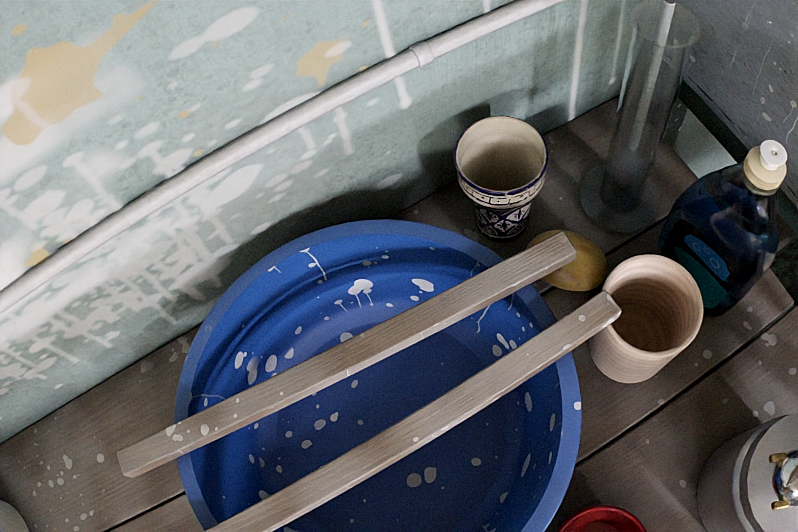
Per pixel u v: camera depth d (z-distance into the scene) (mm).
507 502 494
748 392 526
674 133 736
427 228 513
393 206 639
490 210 552
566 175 644
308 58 418
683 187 622
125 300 524
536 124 648
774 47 461
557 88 610
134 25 321
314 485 422
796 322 546
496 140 564
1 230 378
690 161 993
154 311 565
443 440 544
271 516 415
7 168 341
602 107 675
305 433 561
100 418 593
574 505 509
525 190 511
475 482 525
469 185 518
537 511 411
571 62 584
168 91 376
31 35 283
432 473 533
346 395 572
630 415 535
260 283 520
